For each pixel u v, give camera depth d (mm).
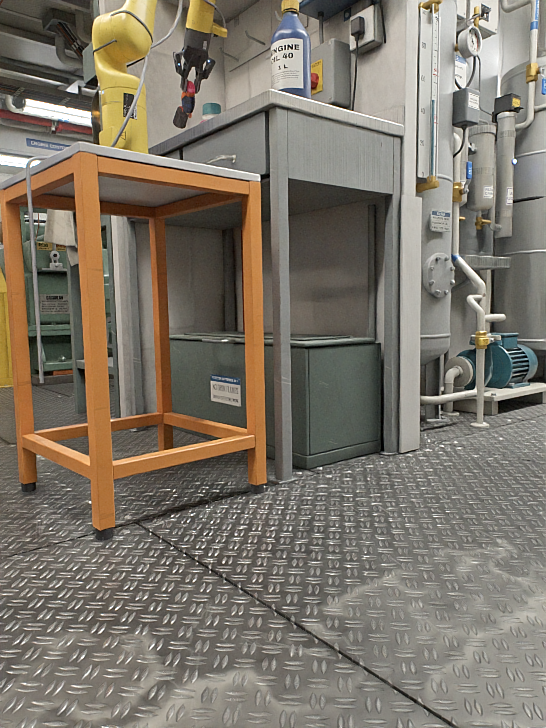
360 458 1574
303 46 1327
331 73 1622
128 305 1940
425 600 819
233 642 725
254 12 1977
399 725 581
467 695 623
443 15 1736
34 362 3372
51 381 3255
